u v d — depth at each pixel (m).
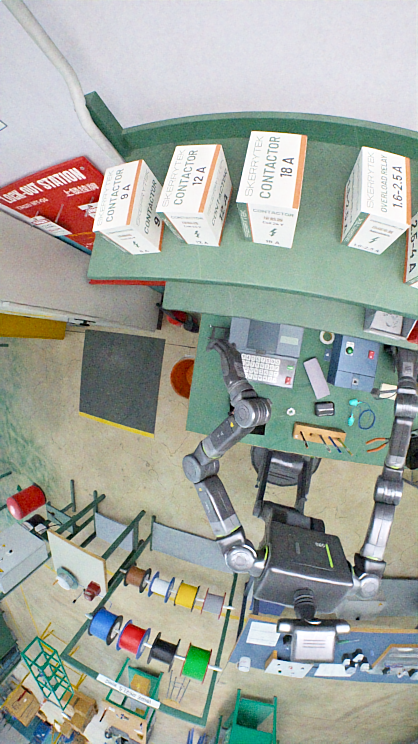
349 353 0.810
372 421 0.927
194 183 0.212
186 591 1.472
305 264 0.272
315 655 0.325
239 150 0.275
